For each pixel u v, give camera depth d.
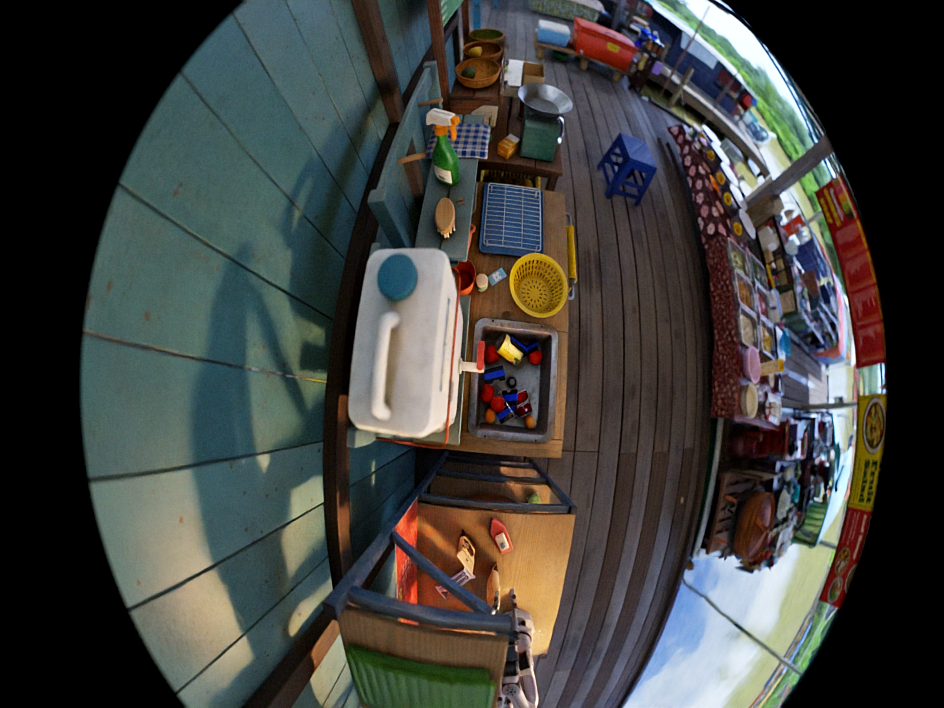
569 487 1.683
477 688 0.272
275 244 0.311
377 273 0.375
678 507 1.666
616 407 1.717
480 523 0.833
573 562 1.648
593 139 1.872
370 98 0.443
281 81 0.154
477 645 0.296
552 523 0.833
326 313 0.522
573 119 1.888
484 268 0.987
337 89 0.305
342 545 0.539
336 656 0.446
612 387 1.725
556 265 0.894
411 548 0.509
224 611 0.151
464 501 0.854
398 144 0.423
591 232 1.797
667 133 1.923
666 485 1.681
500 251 0.988
